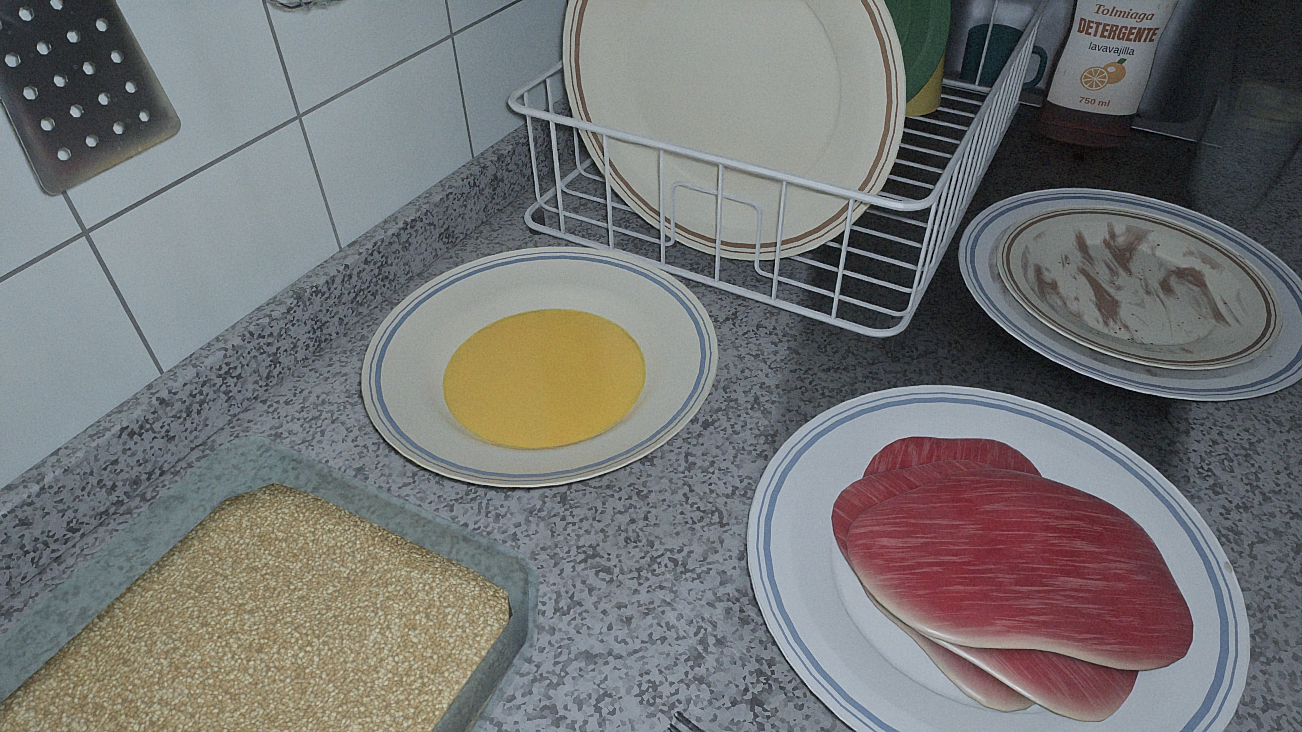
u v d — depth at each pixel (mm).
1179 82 1167
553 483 454
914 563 426
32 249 419
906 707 382
